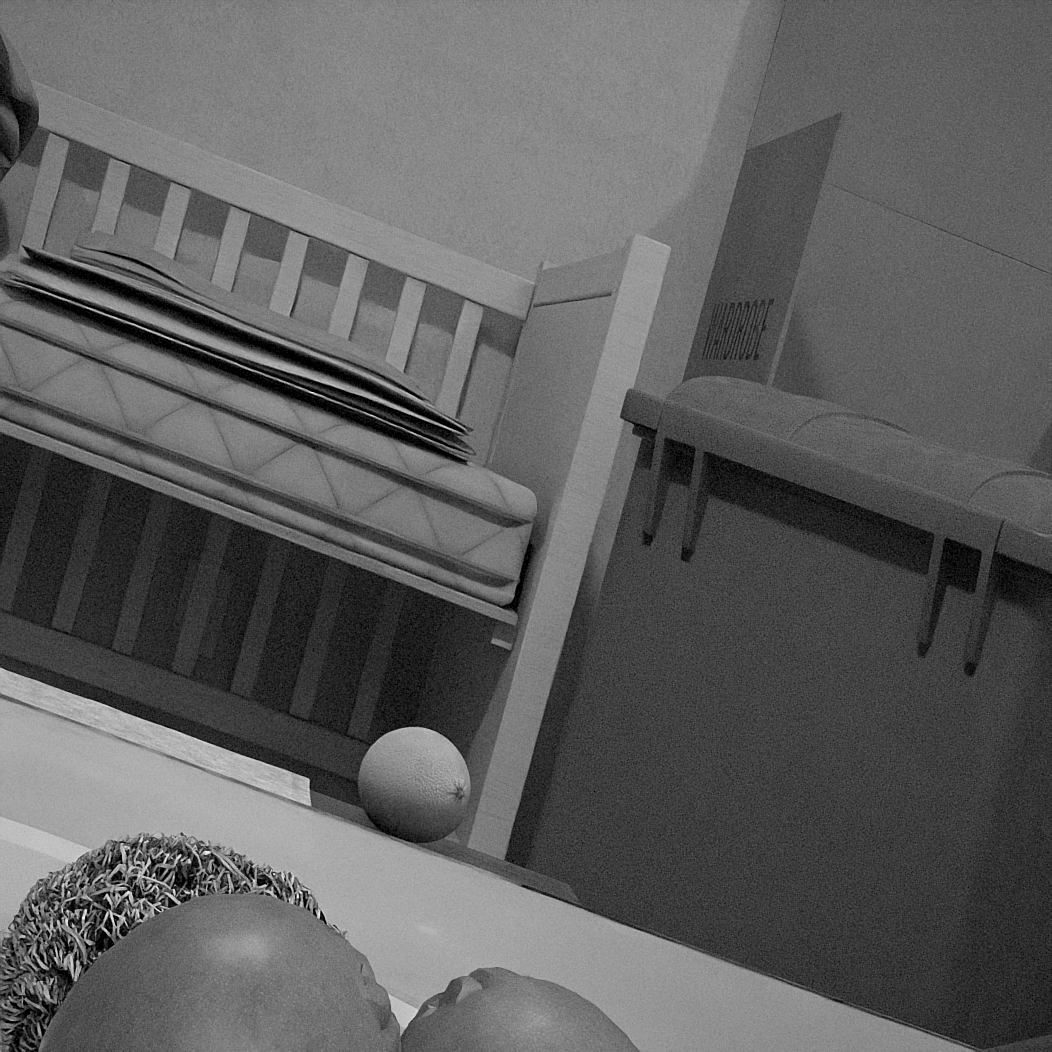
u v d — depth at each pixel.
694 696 2.142
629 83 3.302
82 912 0.478
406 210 3.272
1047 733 2.019
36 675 3.244
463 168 3.279
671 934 2.120
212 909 0.406
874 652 2.039
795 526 2.105
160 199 3.230
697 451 2.142
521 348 3.207
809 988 2.029
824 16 3.291
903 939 1.984
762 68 3.324
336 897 1.112
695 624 2.153
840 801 2.038
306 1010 0.393
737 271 3.108
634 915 2.146
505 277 3.210
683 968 2.107
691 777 2.131
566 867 2.199
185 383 2.466
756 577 2.121
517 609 2.580
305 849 1.171
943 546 1.983
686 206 3.321
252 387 2.485
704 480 2.150
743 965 2.071
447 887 1.240
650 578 2.190
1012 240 3.338
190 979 0.389
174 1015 0.386
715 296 3.212
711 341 3.153
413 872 1.245
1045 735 2.016
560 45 3.287
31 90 2.886
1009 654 1.964
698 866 2.113
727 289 3.142
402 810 1.292
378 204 3.267
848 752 2.040
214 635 3.265
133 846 0.490
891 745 2.016
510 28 3.277
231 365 2.497
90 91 3.211
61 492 3.234
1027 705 1.970
